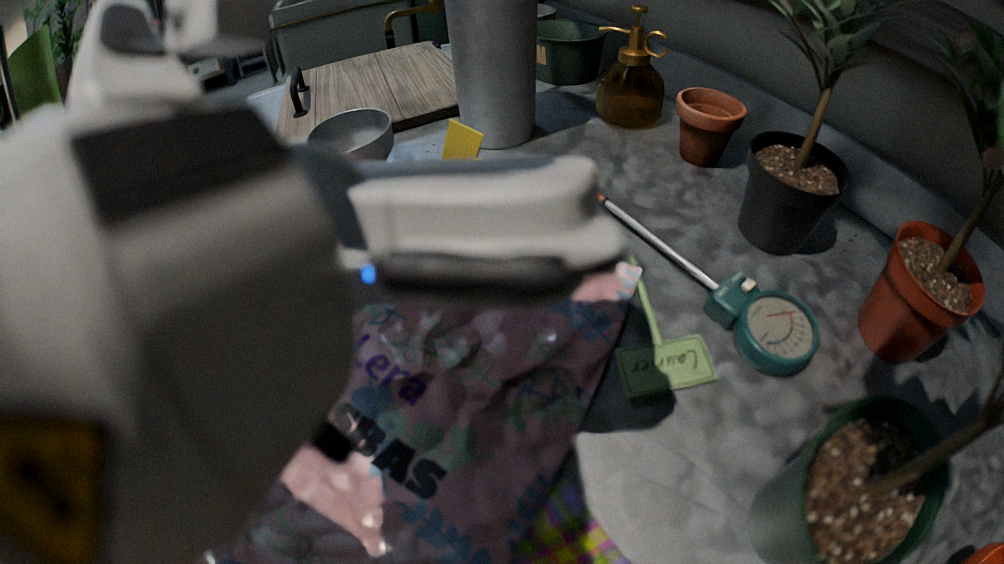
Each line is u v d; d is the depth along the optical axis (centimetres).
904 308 17.9
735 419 18.5
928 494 7.3
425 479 15.3
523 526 13.7
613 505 14.9
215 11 5.8
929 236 20.9
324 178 10.3
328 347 5.9
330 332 6.0
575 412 19.1
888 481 8.0
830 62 22.2
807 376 20.2
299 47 114.1
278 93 54.5
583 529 13.8
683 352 22.0
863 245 29.6
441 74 54.4
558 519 14.2
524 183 10.2
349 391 18.8
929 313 15.8
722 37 45.9
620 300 25.5
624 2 59.6
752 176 27.8
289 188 6.1
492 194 9.6
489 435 17.7
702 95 40.4
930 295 16.5
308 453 15.1
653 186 36.6
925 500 7.2
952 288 16.6
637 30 41.4
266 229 5.1
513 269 8.0
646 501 15.0
